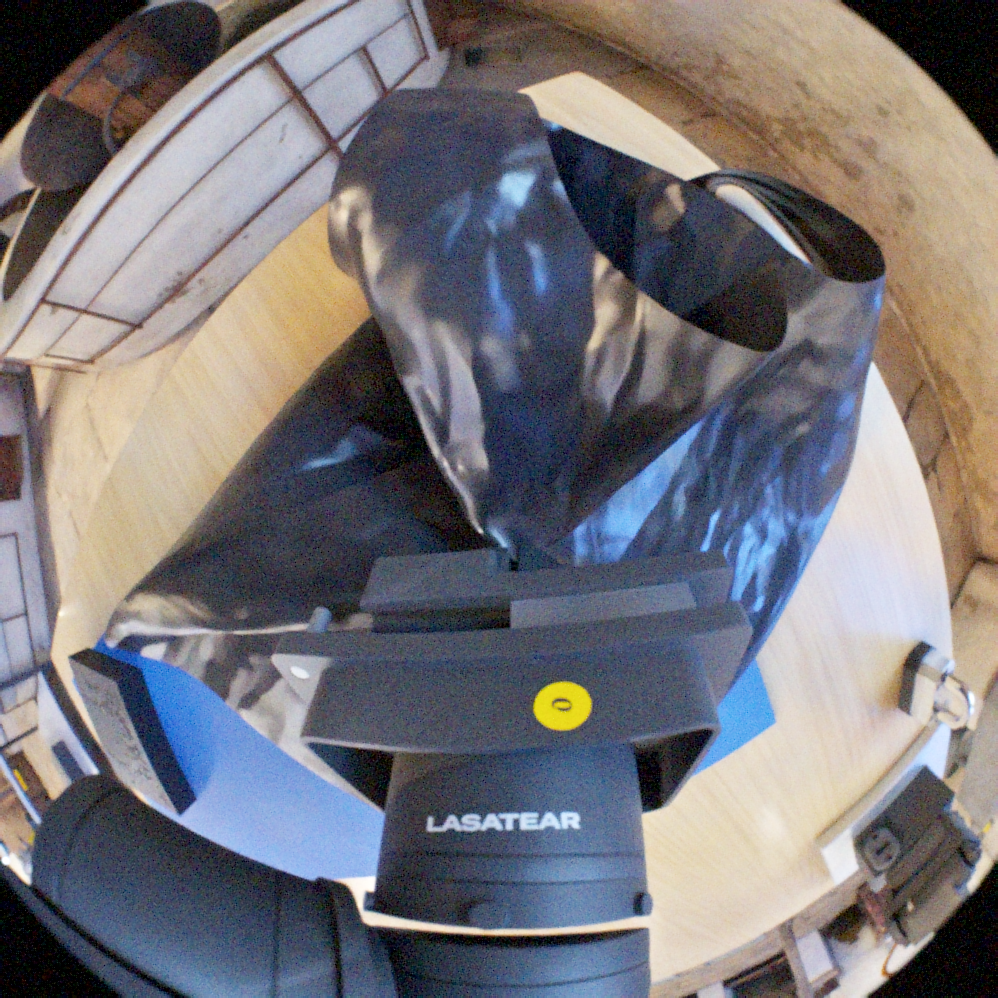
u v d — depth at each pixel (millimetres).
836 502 158
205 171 499
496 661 79
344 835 199
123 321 706
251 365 181
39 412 1078
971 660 535
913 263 529
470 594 93
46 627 1170
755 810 178
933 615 155
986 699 342
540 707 71
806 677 169
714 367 85
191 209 569
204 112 344
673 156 151
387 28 430
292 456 143
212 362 183
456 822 56
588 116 152
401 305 98
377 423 151
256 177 629
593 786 63
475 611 100
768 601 164
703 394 91
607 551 162
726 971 1048
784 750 173
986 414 505
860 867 139
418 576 101
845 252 111
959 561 762
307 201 827
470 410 111
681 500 162
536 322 97
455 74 793
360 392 152
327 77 482
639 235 141
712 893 187
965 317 426
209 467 188
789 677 170
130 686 188
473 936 60
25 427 1087
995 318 283
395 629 101
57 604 1143
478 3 712
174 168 423
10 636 850
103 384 996
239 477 141
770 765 174
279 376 180
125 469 196
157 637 162
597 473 120
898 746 163
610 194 138
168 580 124
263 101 429
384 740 68
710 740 65
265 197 710
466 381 106
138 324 769
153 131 294
